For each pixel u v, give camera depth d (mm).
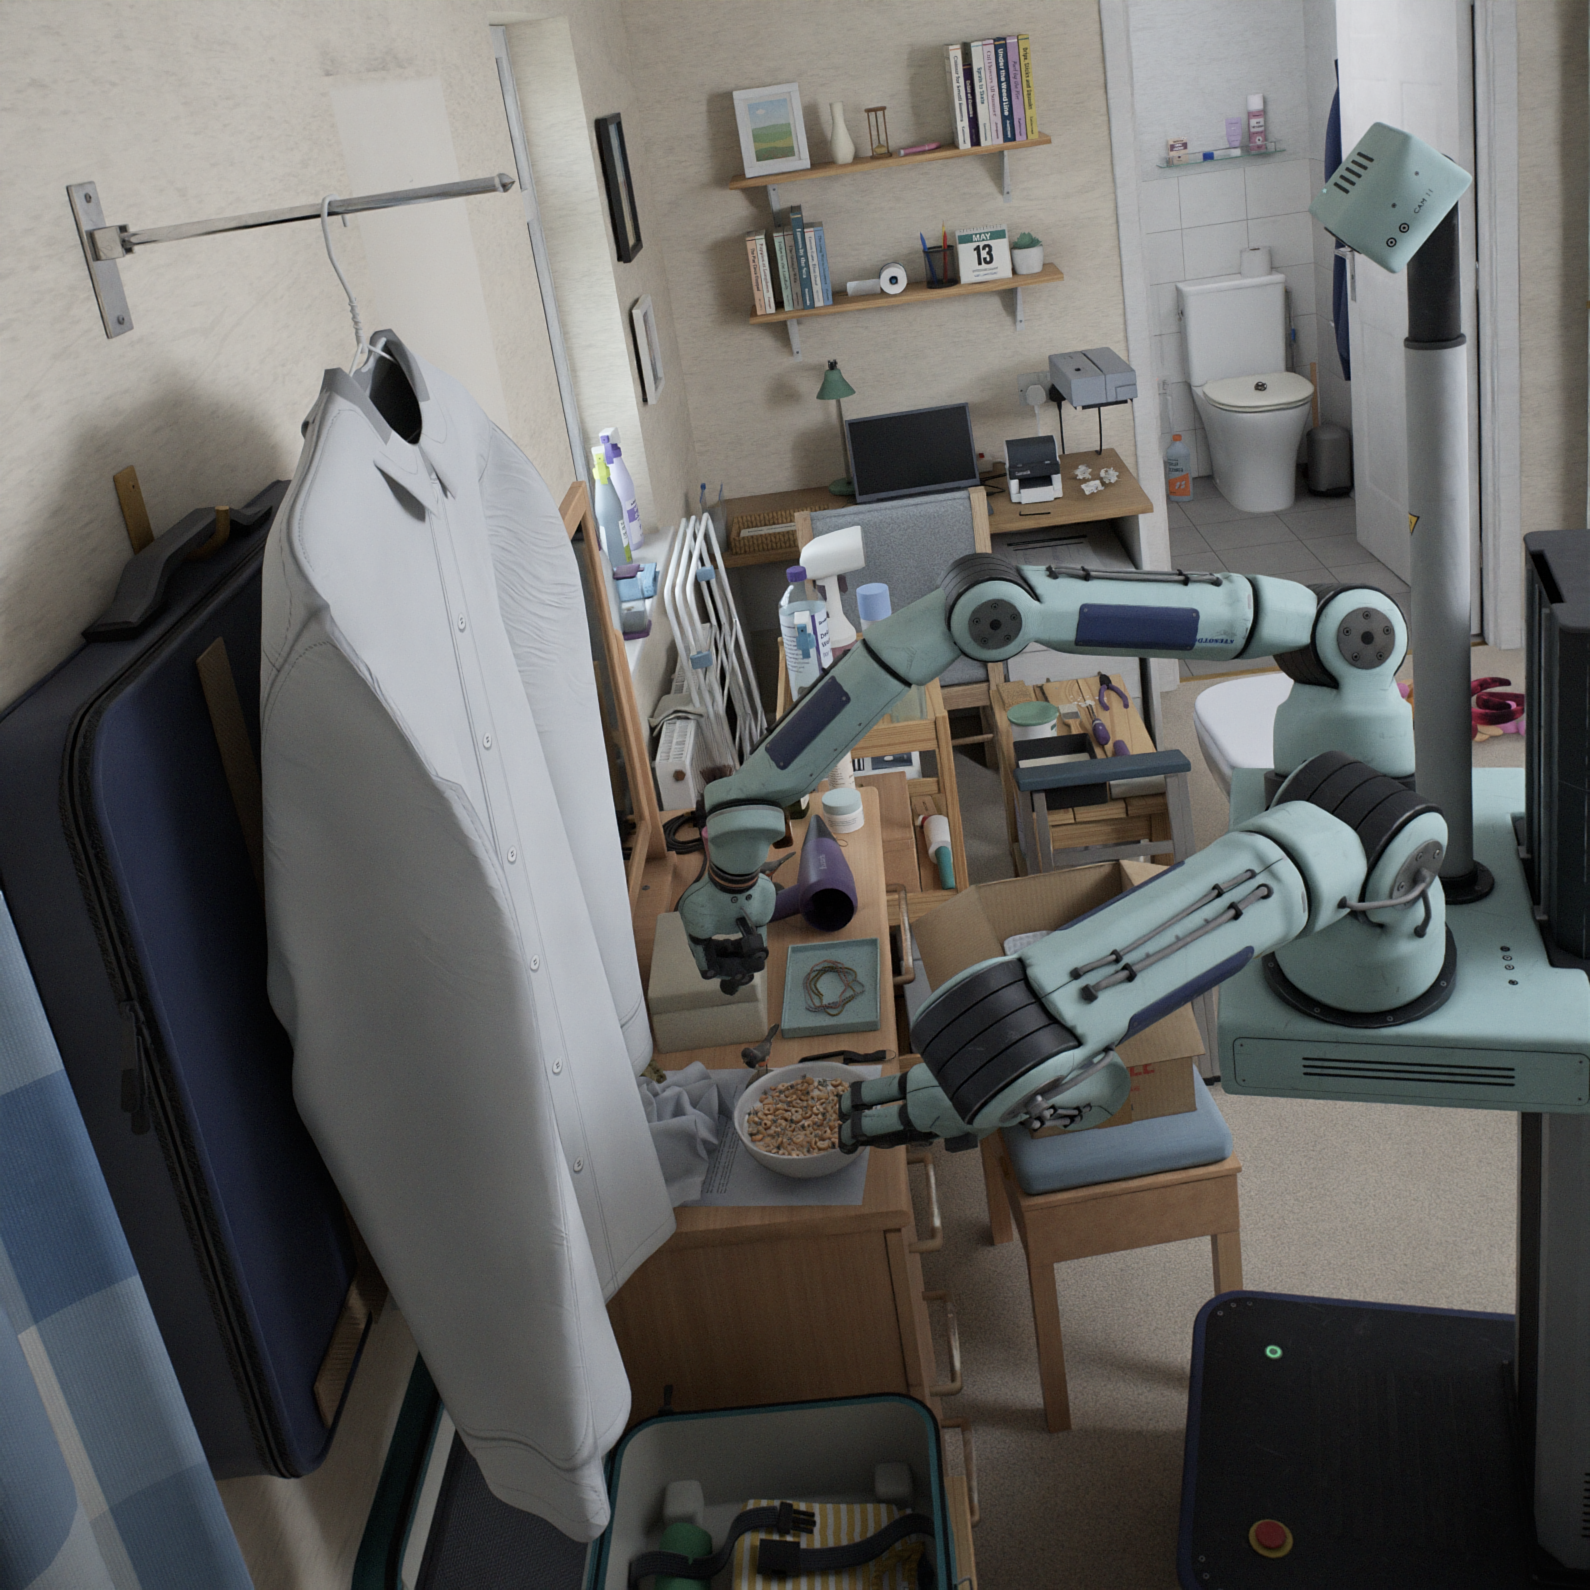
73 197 1008
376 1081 963
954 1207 2717
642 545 3378
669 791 2825
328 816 914
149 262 1114
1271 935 1252
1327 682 1729
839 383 4045
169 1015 853
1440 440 1431
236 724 960
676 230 4189
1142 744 3151
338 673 870
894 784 2990
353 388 989
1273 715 3323
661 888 2362
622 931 1454
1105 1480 2174
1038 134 3990
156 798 854
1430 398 1422
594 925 1420
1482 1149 2658
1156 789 2938
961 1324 2473
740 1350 1759
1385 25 4532
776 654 4556
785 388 4313
